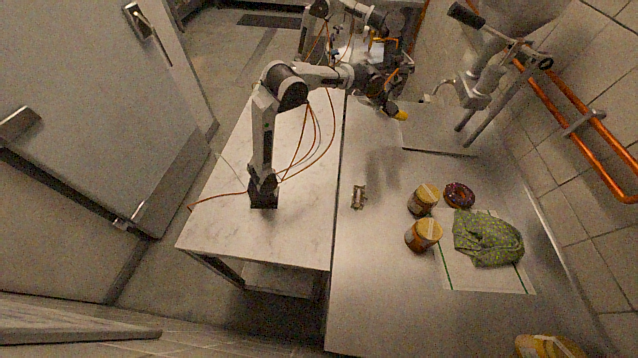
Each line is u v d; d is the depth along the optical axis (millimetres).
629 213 469
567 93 603
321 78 476
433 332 545
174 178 1565
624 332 452
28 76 763
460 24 1276
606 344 465
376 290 597
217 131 2165
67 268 1033
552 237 602
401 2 1916
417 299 587
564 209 596
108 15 991
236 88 2595
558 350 452
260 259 630
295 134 931
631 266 455
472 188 800
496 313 572
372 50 1611
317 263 627
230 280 1046
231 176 797
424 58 1764
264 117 465
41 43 784
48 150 845
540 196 668
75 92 906
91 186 1018
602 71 552
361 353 518
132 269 1390
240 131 935
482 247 656
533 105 732
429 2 1823
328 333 539
